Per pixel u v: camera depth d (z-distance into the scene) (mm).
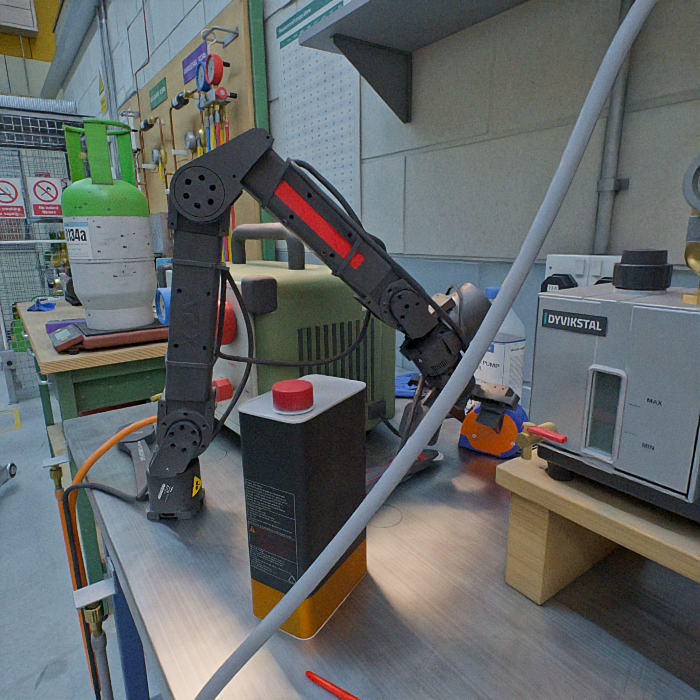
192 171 479
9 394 3535
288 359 648
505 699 349
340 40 932
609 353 346
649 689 356
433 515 573
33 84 5400
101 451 683
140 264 1430
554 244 830
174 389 541
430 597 446
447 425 835
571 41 757
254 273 677
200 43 1711
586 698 349
